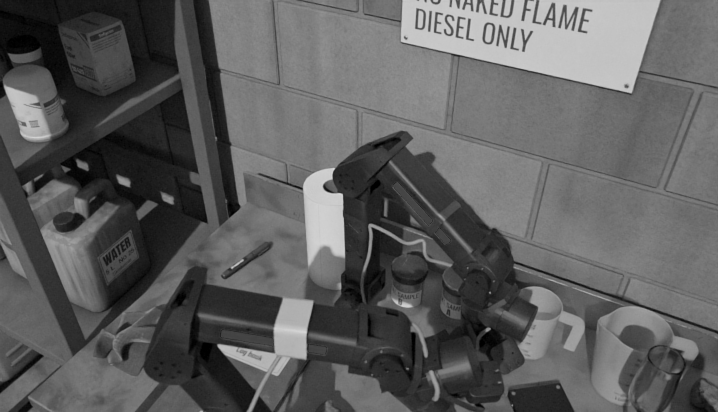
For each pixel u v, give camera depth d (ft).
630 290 3.981
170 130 5.418
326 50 4.124
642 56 3.145
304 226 4.812
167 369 2.317
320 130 4.544
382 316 2.387
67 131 3.897
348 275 3.656
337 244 4.016
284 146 4.824
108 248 4.524
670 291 3.848
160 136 5.535
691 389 3.555
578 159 3.656
